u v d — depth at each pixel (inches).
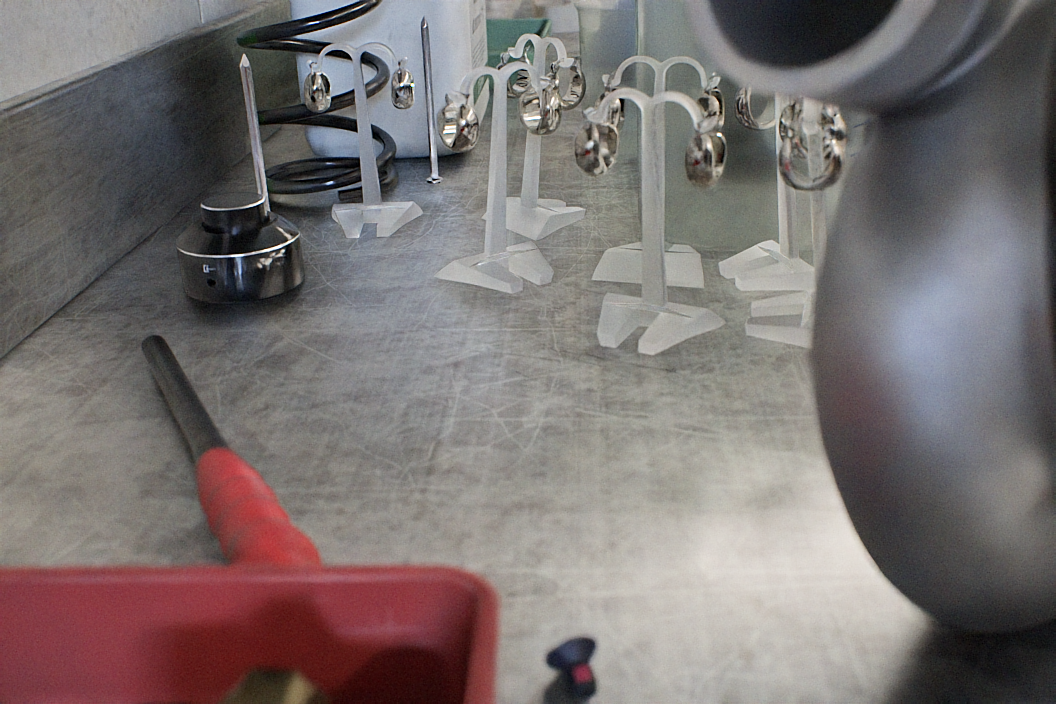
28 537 10.78
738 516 10.74
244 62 17.52
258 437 12.60
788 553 10.14
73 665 8.09
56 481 11.80
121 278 17.94
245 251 16.33
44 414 13.33
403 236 19.60
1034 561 7.33
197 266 16.45
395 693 8.05
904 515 7.09
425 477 11.63
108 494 11.51
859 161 7.17
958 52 6.63
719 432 12.37
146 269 18.33
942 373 6.63
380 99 24.19
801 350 14.41
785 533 10.44
